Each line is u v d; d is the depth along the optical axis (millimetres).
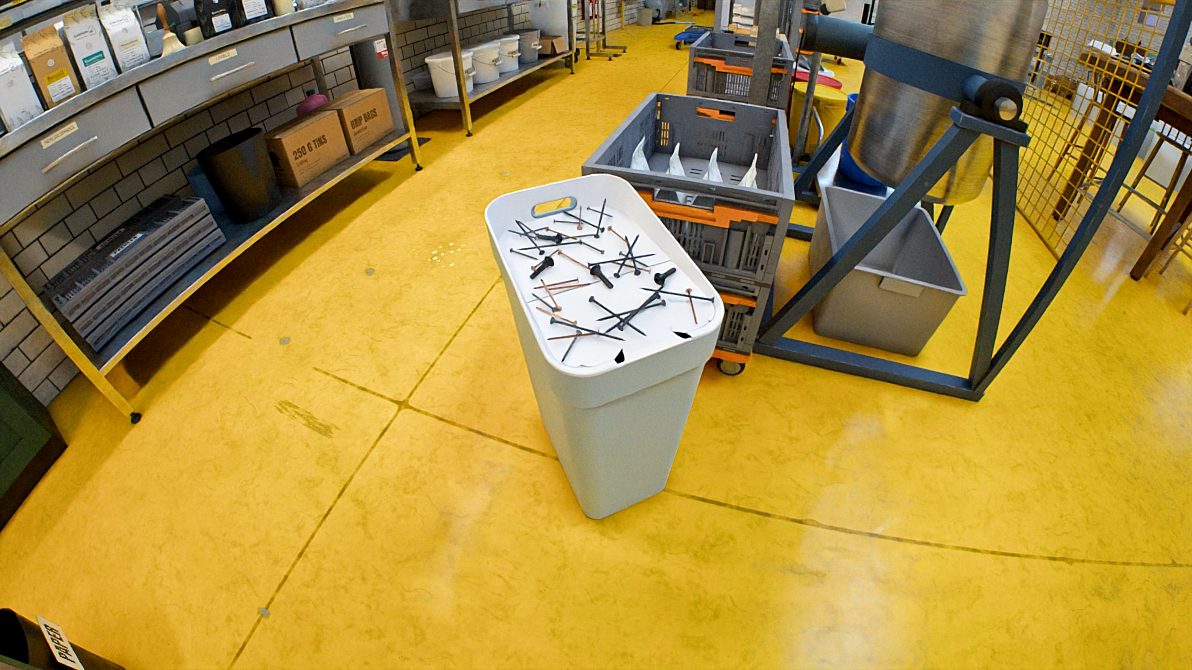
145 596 605
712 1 10034
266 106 1723
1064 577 612
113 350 881
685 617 695
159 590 625
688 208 802
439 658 633
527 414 1038
